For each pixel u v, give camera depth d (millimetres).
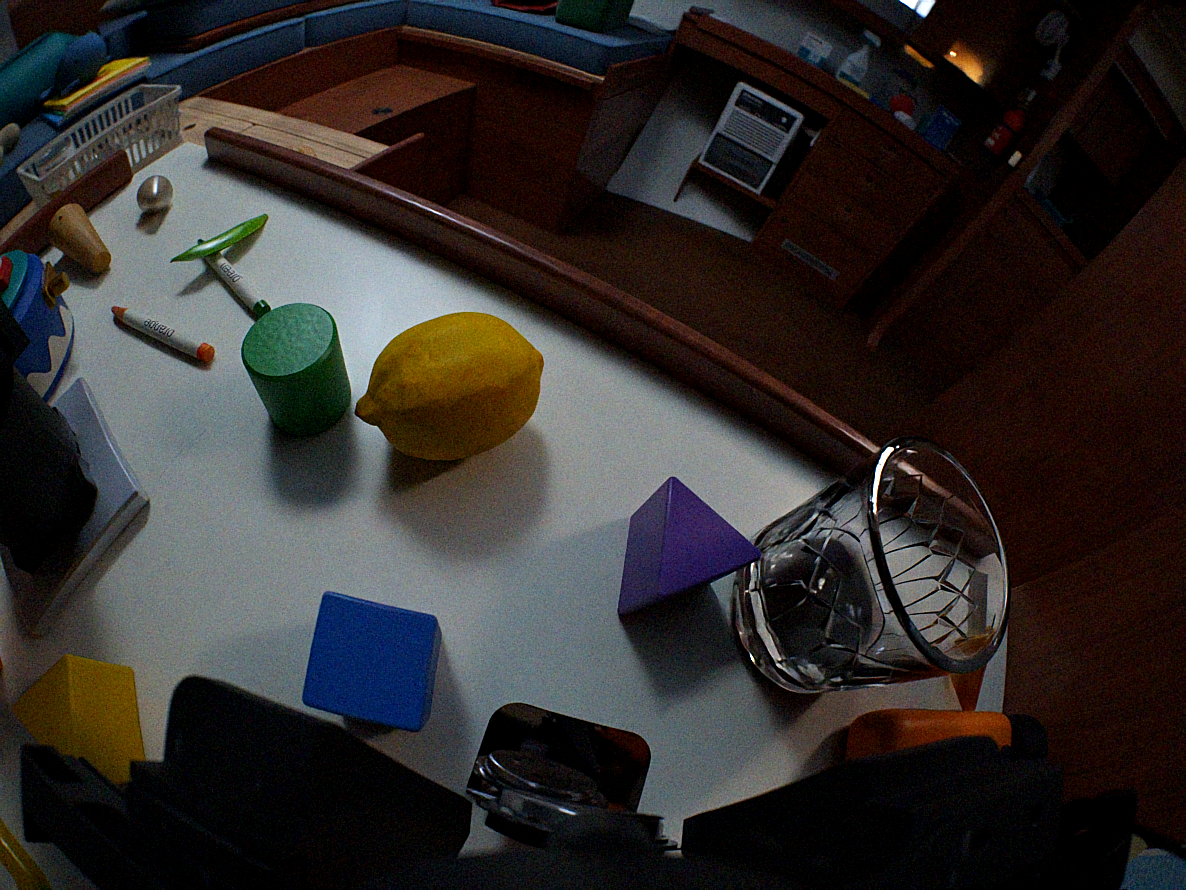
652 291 1434
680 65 1445
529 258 217
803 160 1412
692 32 1168
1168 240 329
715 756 147
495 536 170
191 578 124
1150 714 85
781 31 1351
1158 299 362
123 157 181
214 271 189
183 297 175
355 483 163
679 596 178
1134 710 97
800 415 219
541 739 137
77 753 51
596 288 217
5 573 76
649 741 146
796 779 148
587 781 132
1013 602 229
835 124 1226
